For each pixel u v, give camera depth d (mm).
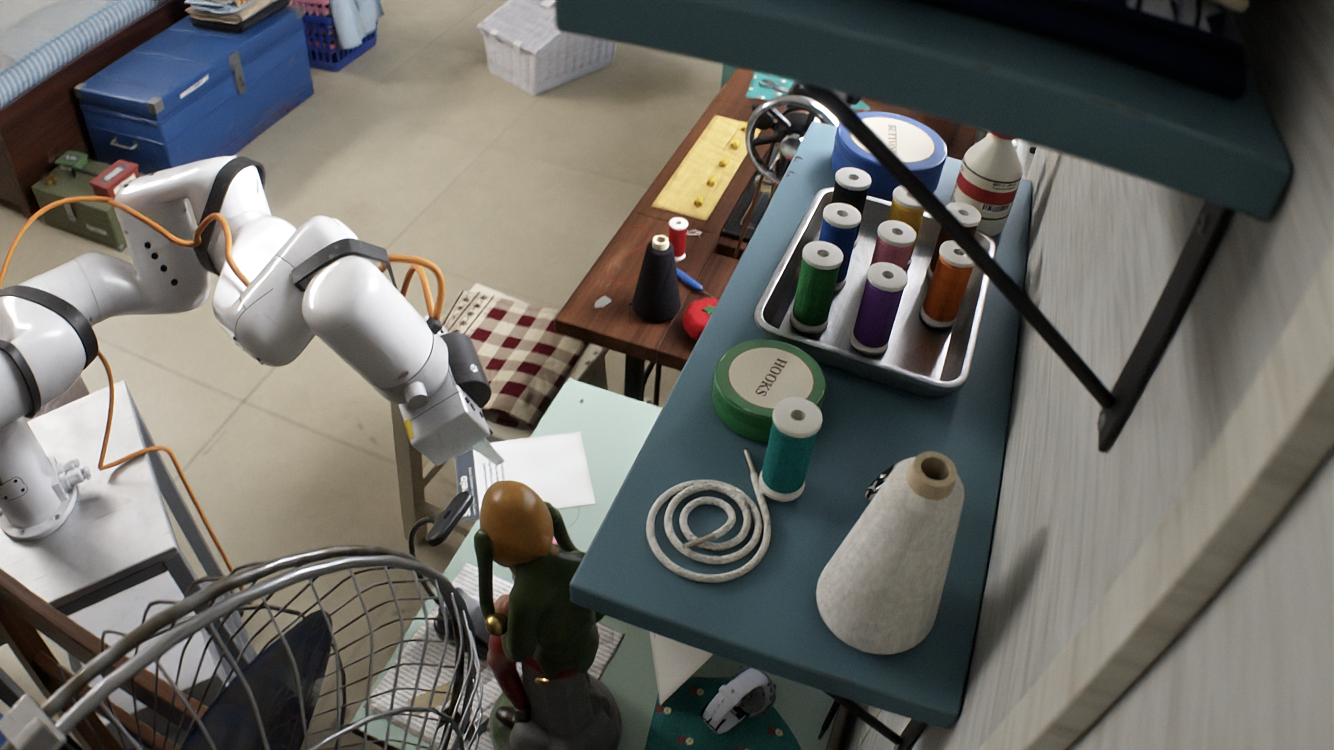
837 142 705
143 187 920
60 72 2414
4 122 2263
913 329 587
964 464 509
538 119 2973
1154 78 214
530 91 3080
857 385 551
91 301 940
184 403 2001
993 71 207
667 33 233
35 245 2408
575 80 3185
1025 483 436
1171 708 180
